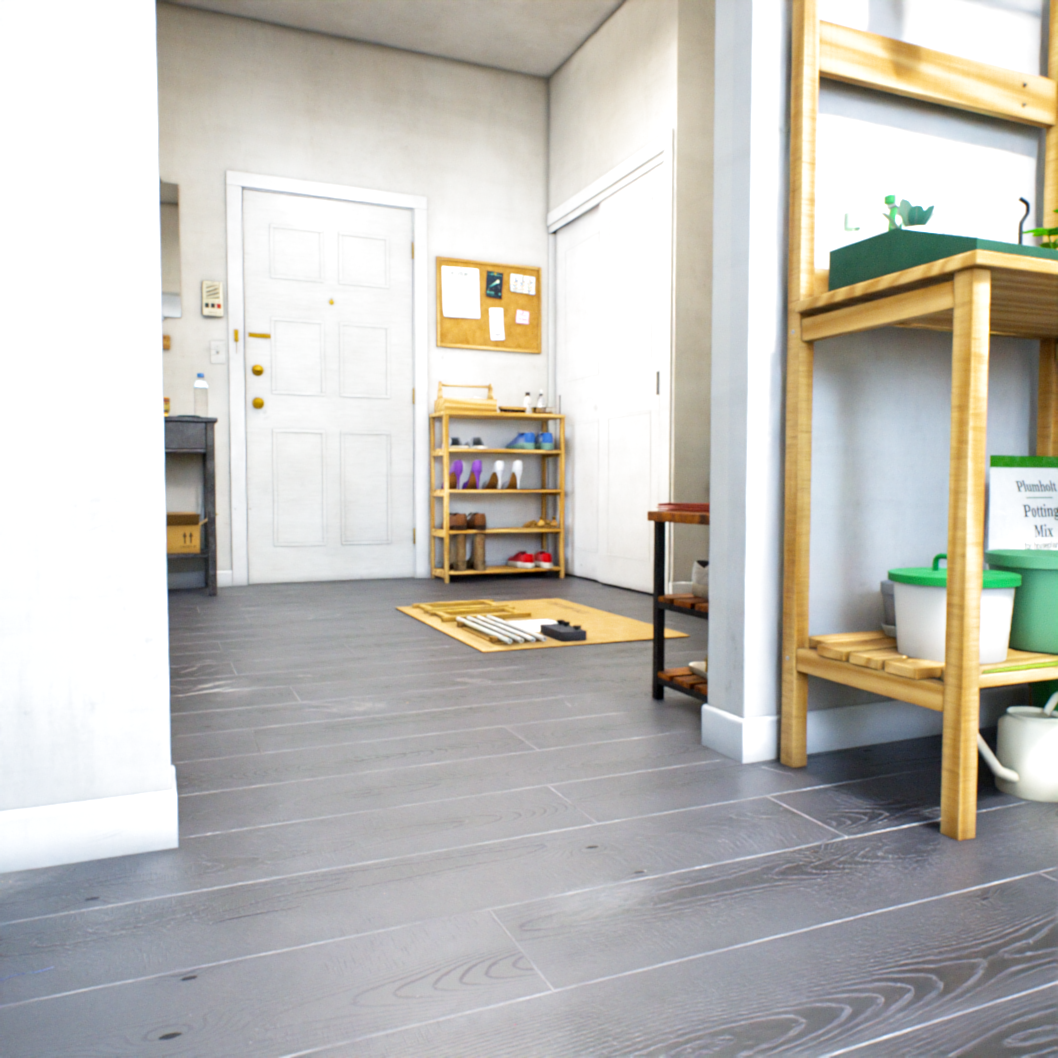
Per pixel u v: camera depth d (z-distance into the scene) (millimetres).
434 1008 878
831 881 1161
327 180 4673
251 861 1221
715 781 1554
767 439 1651
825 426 1703
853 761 1668
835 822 1365
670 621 3394
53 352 1185
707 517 1913
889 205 1626
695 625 3297
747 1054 807
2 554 1173
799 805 1438
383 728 1892
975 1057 803
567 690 2246
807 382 1599
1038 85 1809
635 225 4270
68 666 1210
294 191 4596
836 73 1606
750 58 1605
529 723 1933
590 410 4820
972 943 1004
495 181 5039
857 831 1329
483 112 4992
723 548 1710
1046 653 1471
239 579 4581
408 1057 803
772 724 1678
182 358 4436
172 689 2252
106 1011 872
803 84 1565
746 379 1634
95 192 1195
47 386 1184
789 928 1037
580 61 4758
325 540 4756
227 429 4536
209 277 4468
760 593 1661
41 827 1200
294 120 4593
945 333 1814
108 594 1225
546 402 5229
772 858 1233
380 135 4771
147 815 1251
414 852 1252
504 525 5161
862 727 1766
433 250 4916
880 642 1582
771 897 1116
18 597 1182
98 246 1200
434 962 963
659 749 1743
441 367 4966
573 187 4865
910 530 1802
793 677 1620
